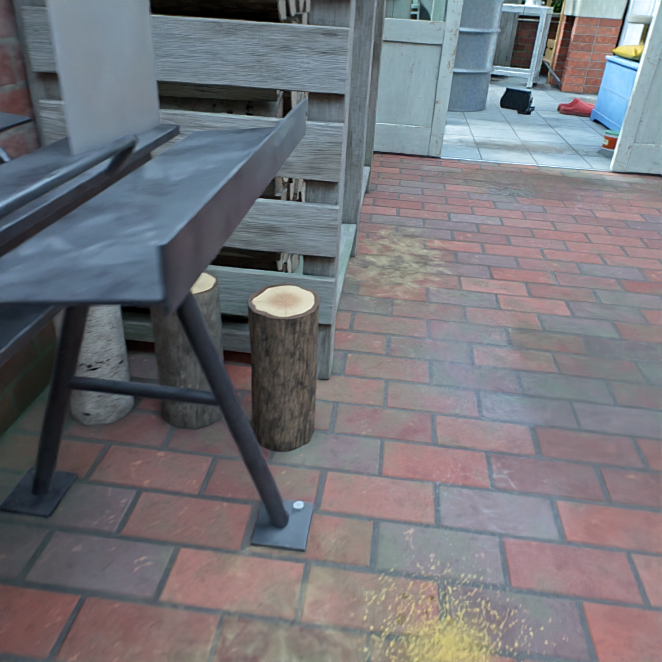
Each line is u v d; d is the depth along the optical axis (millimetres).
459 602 888
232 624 839
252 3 1086
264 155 480
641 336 1627
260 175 473
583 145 3716
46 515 979
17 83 1085
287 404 1093
